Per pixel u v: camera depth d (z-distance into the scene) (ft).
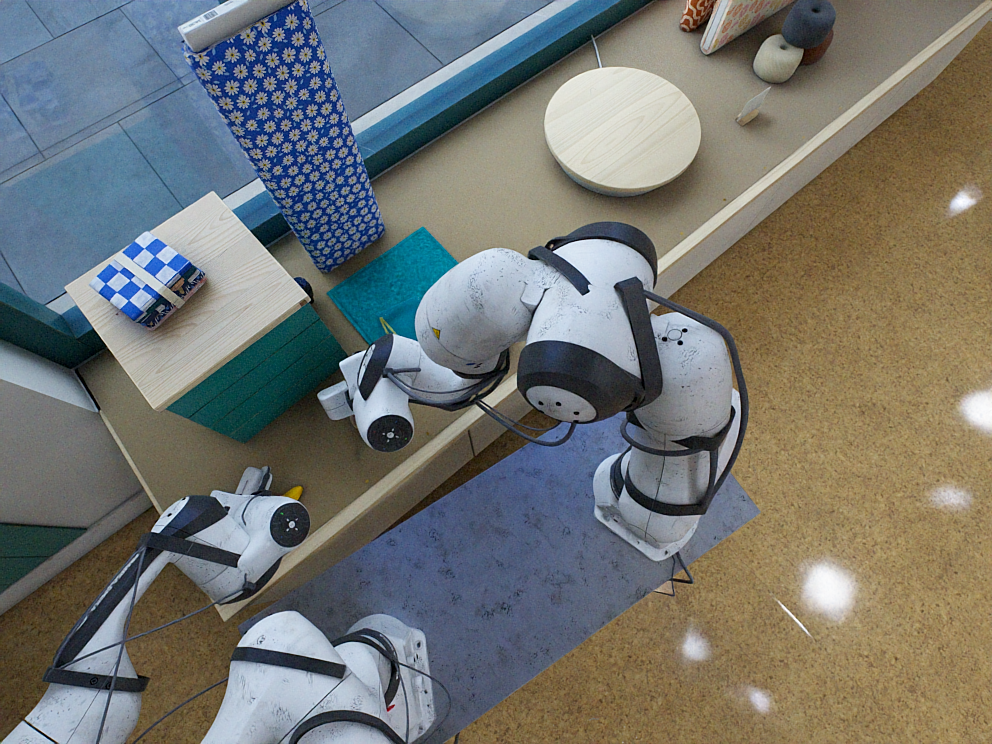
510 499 3.381
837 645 4.612
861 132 5.782
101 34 7.118
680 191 4.256
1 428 3.175
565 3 4.948
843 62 4.749
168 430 3.563
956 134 6.579
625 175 4.025
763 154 4.388
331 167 3.199
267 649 1.964
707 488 1.989
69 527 4.410
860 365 5.513
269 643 1.979
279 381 3.272
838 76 4.691
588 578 3.221
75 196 6.208
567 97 4.291
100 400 3.634
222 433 3.238
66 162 6.378
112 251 5.954
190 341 2.720
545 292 1.618
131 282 2.632
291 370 3.278
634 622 4.668
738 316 5.702
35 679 4.497
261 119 2.647
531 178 4.294
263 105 2.599
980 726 4.408
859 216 6.153
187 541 2.351
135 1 7.336
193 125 6.586
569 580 3.217
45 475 3.746
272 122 2.702
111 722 1.980
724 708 4.445
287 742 1.864
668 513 2.110
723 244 5.252
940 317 5.708
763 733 4.384
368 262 4.018
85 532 4.595
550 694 4.475
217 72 2.333
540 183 4.277
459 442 3.964
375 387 2.512
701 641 4.618
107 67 6.913
